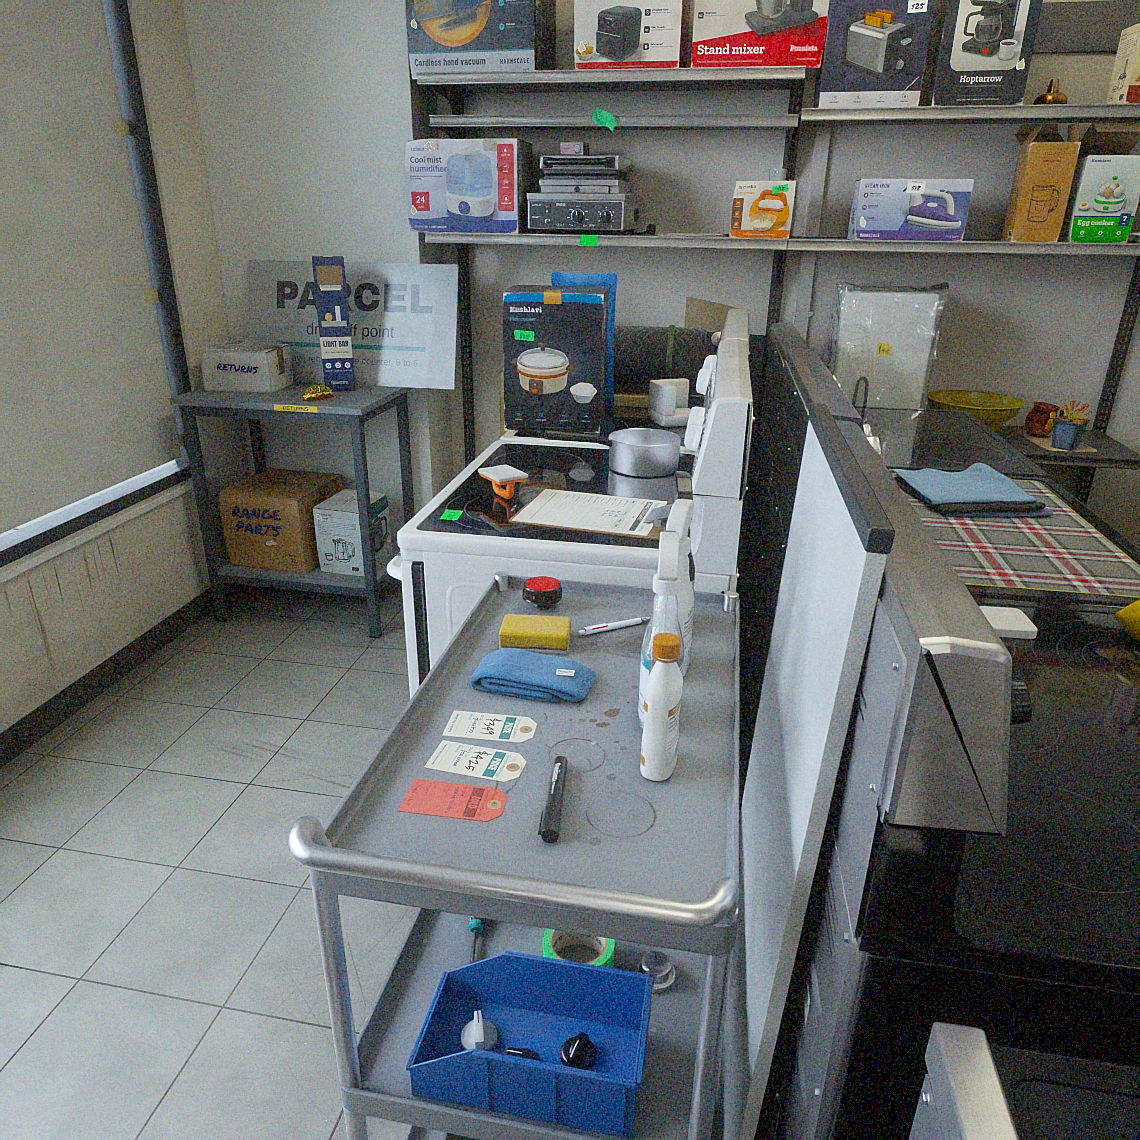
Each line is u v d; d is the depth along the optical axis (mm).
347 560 3123
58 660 2567
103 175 2655
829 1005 827
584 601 1483
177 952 1798
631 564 1537
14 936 1833
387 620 3279
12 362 2376
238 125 2986
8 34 2275
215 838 2127
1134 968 692
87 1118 1467
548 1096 956
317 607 3381
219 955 1792
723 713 1152
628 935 805
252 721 2618
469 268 3292
